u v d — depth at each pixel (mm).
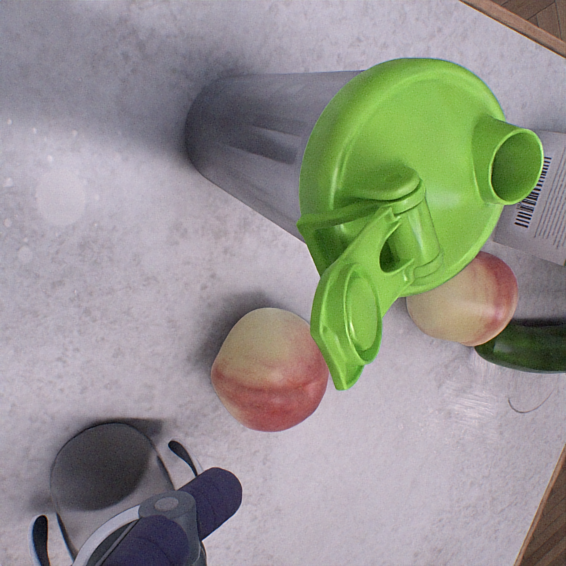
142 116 382
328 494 561
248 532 531
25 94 349
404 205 217
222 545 522
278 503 536
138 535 194
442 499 639
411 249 227
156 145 391
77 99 362
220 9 383
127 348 426
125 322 420
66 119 363
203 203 418
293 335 413
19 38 339
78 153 372
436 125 232
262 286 460
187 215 415
